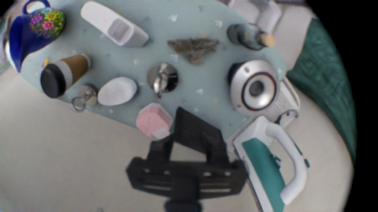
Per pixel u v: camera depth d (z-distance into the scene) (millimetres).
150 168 134
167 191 149
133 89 214
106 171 263
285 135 184
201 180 127
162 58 190
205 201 300
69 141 265
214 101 236
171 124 287
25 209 114
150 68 194
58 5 80
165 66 188
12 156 153
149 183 148
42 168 193
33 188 155
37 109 266
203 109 256
